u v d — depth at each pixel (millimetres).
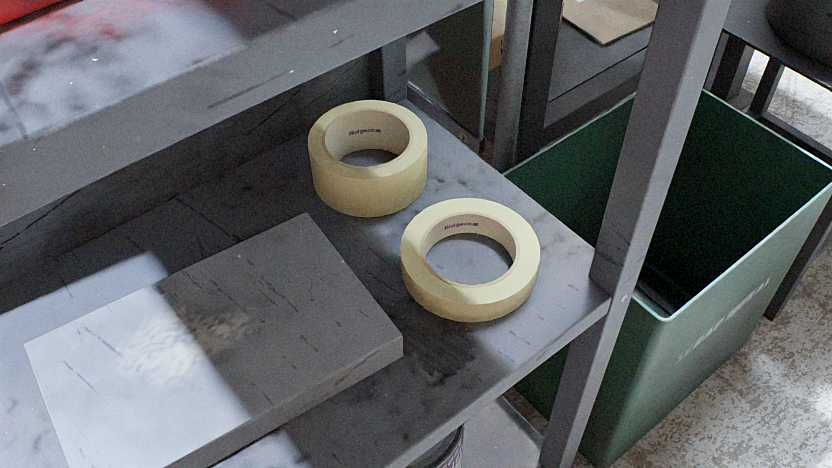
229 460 519
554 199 1001
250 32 234
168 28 236
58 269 632
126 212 662
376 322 560
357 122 703
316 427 536
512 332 589
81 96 214
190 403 515
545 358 595
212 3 246
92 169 222
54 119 207
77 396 518
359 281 585
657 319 744
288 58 245
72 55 227
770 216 993
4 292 616
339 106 698
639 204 531
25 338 586
